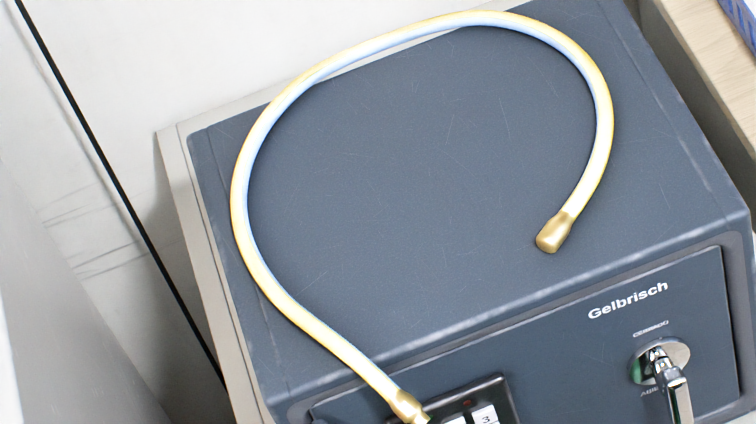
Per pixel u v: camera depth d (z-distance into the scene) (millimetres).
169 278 1710
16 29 1481
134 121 1610
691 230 1083
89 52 1529
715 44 1484
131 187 1673
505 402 1139
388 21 1623
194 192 1544
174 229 1738
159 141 1595
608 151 1128
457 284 1094
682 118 1144
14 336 1318
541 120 1169
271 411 1075
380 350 1073
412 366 1091
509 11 1245
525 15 1239
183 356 1894
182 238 1752
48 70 1528
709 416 1258
